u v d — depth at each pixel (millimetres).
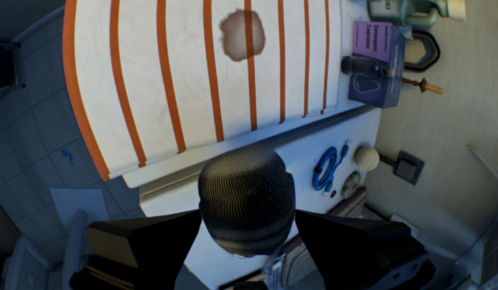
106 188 911
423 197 512
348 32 271
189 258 275
